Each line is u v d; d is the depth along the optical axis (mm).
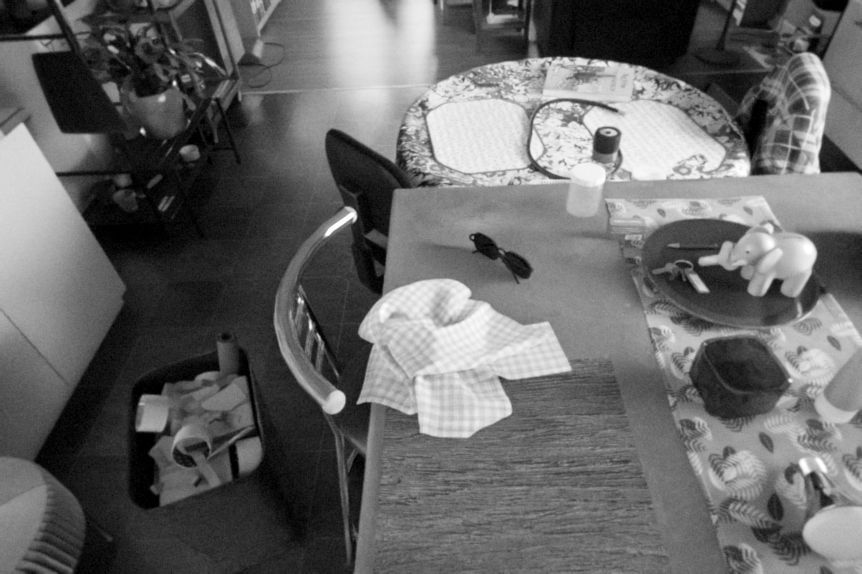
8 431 1572
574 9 3335
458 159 1479
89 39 2143
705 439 688
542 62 1887
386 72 3747
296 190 2758
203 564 1477
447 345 771
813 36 3086
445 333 781
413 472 673
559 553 597
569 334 823
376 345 797
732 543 598
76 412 1853
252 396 1344
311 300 2185
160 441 1232
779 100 1473
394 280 928
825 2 2651
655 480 654
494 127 1596
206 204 2708
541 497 643
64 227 1825
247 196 2741
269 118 3340
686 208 1029
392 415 733
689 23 3397
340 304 2161
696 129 1531
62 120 2004
